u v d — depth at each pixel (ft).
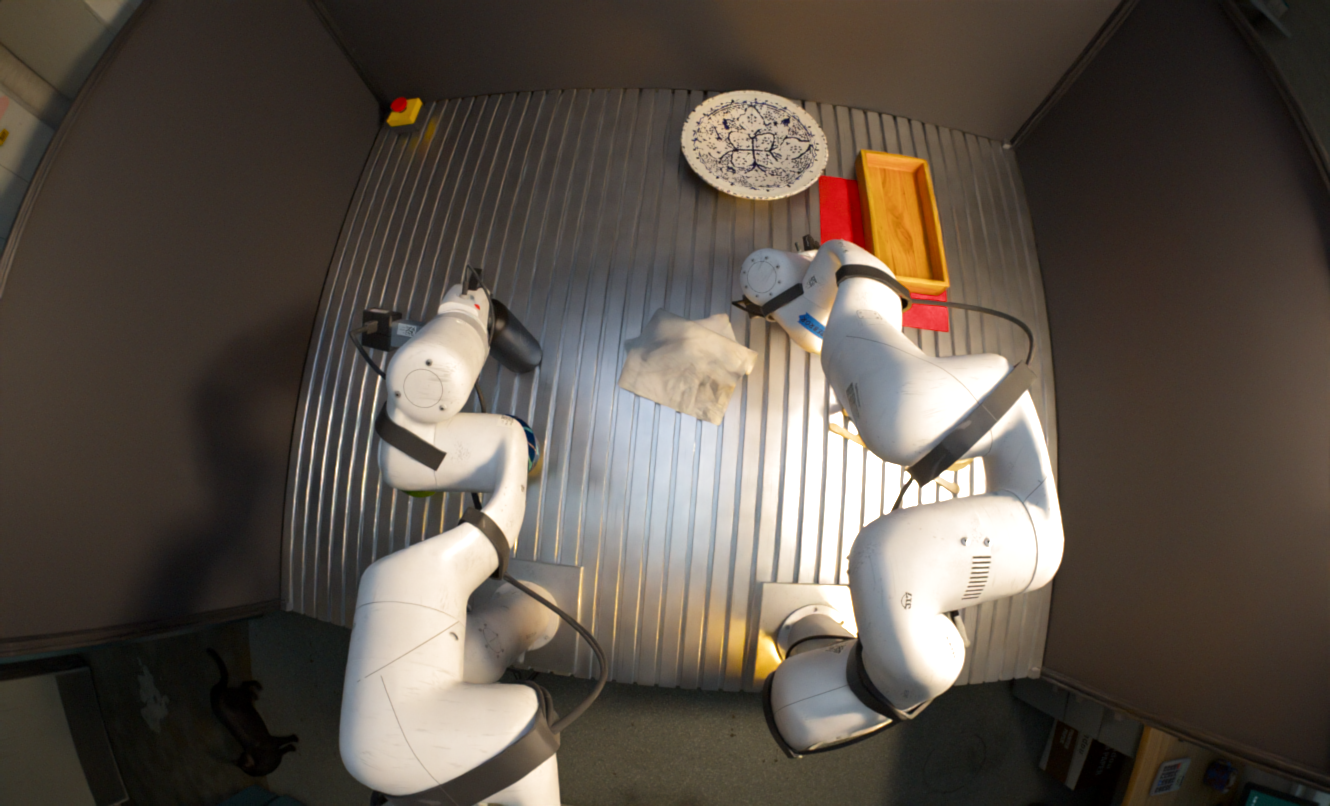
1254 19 1.802
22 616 0.740
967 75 2.624
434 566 1.057
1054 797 4.404
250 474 2.461
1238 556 1.272
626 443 2.834
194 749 4.499
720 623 2.667
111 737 4.354
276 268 2.522
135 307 1.483
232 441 2.296
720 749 4.714
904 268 2.948
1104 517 2.276
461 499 2.789
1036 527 0.980
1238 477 1.338
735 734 4.742
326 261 3.023
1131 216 2.025
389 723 0.766
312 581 2.702
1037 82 2.465
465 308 1.625
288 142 2.333
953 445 1.074
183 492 1.898
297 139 2.406
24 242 0.740
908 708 1.271
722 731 4.750
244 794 4.114
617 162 3.140
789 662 1.477
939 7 2.136
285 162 2.363
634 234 3.087
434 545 1.080
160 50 1.115
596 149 3.206
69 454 1.135
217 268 2.017
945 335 2.922
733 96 3.058
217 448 2.170
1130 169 1.958
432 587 1.024
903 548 1.008
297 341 2.843
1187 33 1.187
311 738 4.660
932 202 2.884
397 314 1.609
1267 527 1.131
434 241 3.067
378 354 2.942
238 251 2.158
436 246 3.060
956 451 1.070
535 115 3.230
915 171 3.057
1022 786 4.476
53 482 1.033
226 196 1.954
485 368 2.914
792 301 1.912
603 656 1.219
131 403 1.523
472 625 1.744
